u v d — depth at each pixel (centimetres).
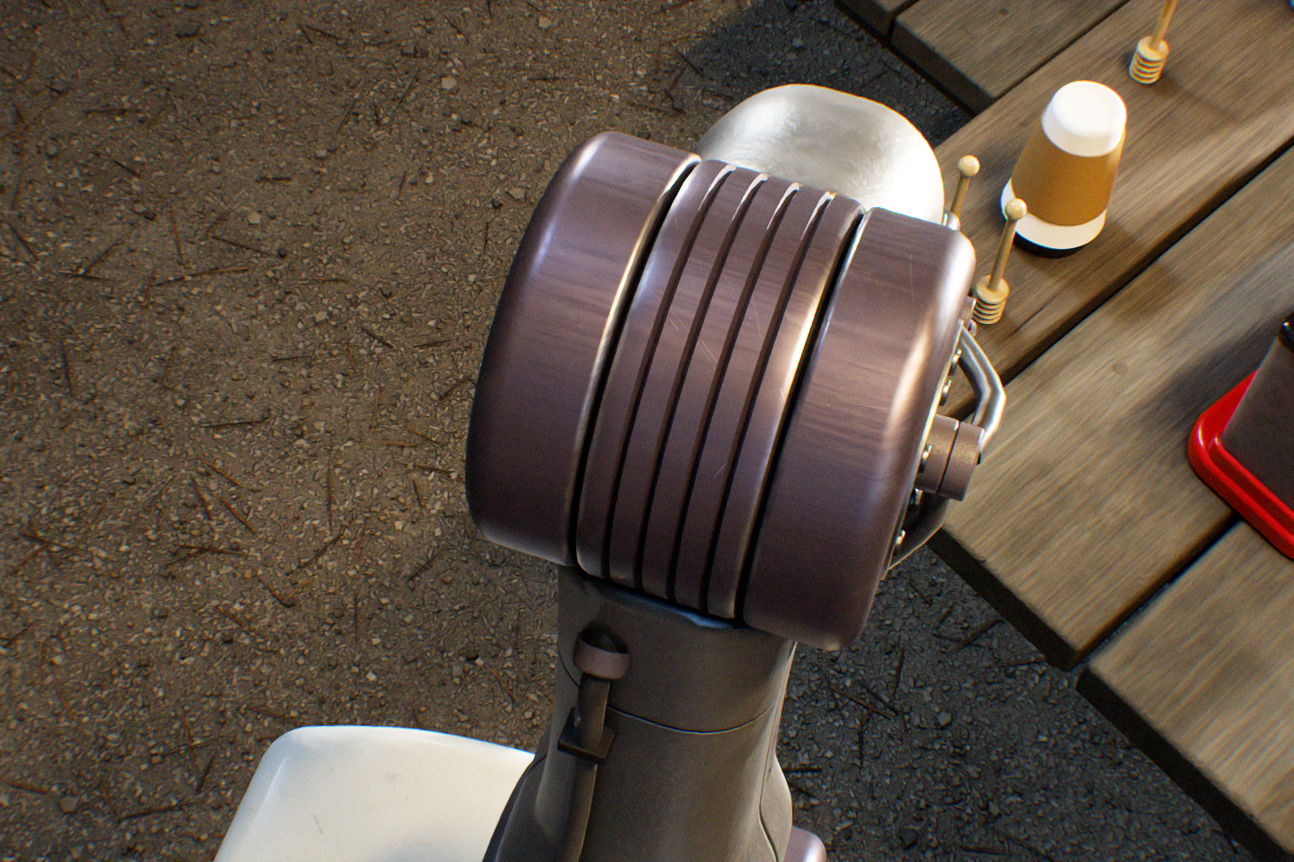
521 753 78.1
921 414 35.2
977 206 124.9
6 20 229.1
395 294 210.7
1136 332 120.3
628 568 37.9
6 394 203.4
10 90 223.7
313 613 191.5
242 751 184.2
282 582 193.2
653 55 228.3
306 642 190.0
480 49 228.3
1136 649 109.5
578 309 35.9
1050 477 115.0
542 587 193.4
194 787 182.3
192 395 203.8
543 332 35.9
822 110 44.3
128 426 201.8
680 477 35.9
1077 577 111.7
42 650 189.0
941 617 192.7
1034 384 118.2
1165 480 115.0
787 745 185.6
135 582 192.8
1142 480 115.0
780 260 36.1
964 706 188.0
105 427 201.6
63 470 199.0
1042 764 185.2
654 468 36.1
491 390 36.3
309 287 210.9
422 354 206.9
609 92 225.4
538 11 231.4
